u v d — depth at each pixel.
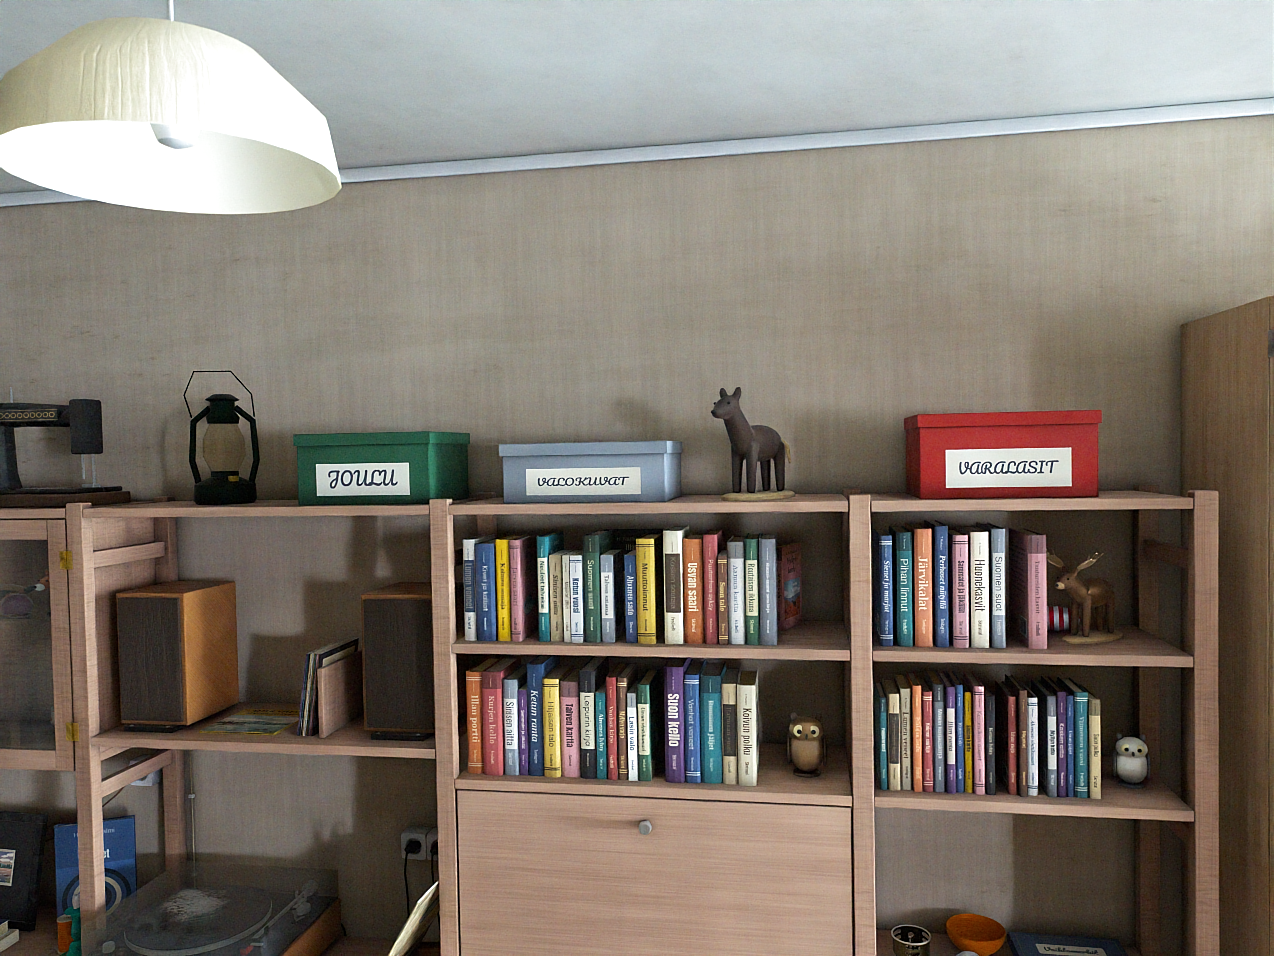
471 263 2.274
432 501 1.964
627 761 1.952
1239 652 1.761
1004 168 2.061
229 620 2.316
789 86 1.842
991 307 2.075
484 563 1.985
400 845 2.359
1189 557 1.740
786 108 1.960
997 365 2.077
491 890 1.974
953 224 2.083
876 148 2.105
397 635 2.054
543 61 1.703
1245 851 1.751
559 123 2.022
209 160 1.329
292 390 2.365
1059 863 2.092
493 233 2.262
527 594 2.029
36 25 1.533
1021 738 1.815
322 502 2.055
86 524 2.119
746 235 2.160
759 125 2.059
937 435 1.830
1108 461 2.046
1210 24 1.611
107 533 2.239
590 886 1.937
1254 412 1.691
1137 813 1.753
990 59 1.734
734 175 2.160
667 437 2.208
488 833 1.971
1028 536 1.812
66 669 2.127
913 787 1.859
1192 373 1.954
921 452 1.837
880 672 2.144
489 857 1.972
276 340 2.368
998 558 1.819
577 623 1.953
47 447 2.489
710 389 2.187
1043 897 2.101
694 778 1.925
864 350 2.125
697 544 1.915
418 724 2.053
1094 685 2.067
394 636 2.055
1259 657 1.685
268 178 1.332
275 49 1.634
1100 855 2.077
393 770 2.355
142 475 2.445
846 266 2.125
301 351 2.357
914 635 1.866
